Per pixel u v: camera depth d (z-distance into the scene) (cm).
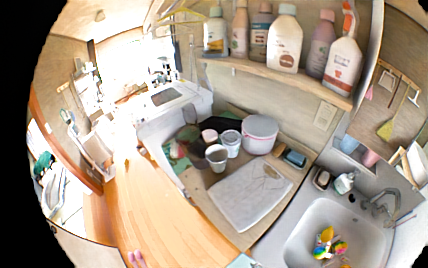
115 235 48.7
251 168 49.6
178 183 93.9
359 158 32.1
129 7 78.3
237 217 34.3
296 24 22.6
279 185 43.4
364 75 19.9
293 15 22.0
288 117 56.7
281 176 46.1
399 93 10.0
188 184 45.5
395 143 13.4
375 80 13.8
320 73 29.7
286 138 61.6
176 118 67.2
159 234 72.1
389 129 14.3
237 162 55.6
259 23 32.7
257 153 57.4
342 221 37.0
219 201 38.3
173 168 50.3
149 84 146.3
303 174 50.4
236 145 50.6
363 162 29.6
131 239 55.6
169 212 92.9
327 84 25.1
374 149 18.7
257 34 35.8
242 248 28.0
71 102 52.9
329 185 44.7
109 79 228.5
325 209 43.0
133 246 50.4
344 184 36.6
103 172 96.7
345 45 16.7
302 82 26.1
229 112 86.4
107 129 143.7
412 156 9.0
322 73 29.4
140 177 116.2
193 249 68.9
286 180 45.2
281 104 56.1
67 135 40.1
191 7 60.0
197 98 72.5
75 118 61.0
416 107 6.8
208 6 51.1
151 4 108.5
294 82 27.4
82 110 83.0
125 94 304.3
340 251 24.9
